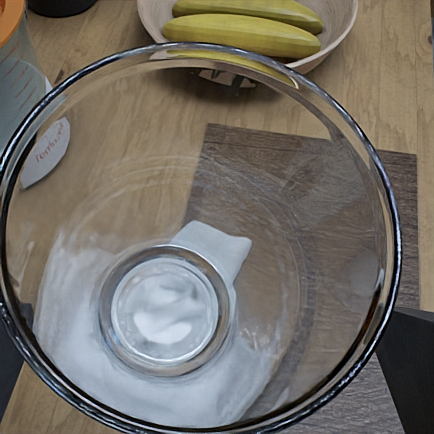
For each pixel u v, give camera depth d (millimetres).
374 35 598
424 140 517
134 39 599
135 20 617
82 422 383
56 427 381
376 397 388
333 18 570
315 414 382
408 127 526
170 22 555
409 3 627
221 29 547
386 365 111
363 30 603
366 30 603
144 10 538
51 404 390
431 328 89
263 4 568
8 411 387
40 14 624
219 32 549
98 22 615
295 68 495
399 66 572
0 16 396
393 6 625
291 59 571
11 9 374
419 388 94
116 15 622
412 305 425
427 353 91
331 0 578
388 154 506
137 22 615
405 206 475
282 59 571
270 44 547
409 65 572
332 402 386
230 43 555
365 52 584
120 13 624
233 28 546
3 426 382
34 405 389
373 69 570
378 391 390
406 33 600
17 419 384
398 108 540
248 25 545
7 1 378
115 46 593
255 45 551
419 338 94
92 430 380
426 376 91
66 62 581
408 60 577
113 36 602
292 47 544
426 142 516
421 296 431
